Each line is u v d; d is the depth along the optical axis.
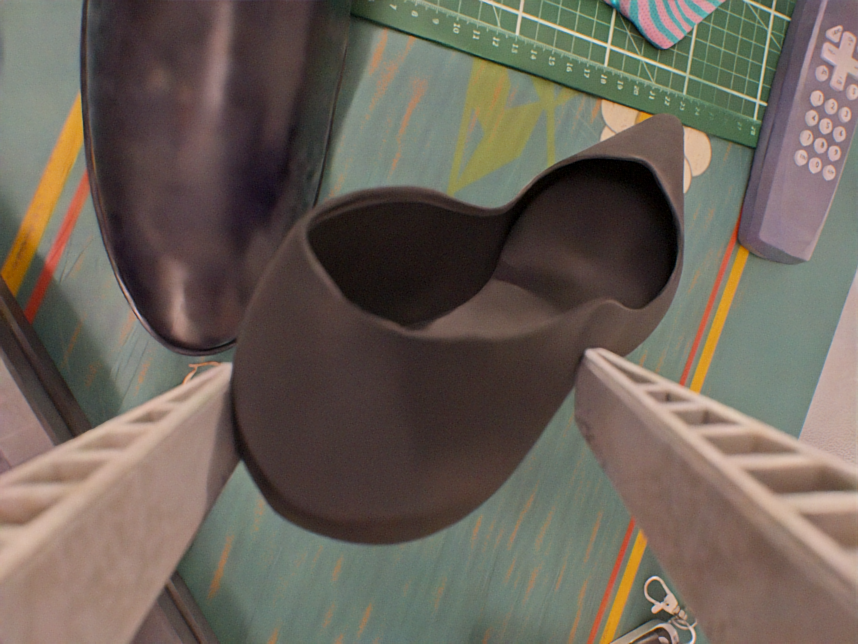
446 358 0.071
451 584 0.281
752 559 0.050
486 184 0.273
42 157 0.214
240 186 0.201
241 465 0.245
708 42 0.307
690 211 0.313
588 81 0.284
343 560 0.262
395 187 0.111
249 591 0.249
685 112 0.305
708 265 0.320
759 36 0.318
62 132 0.216
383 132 0.255
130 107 0.197
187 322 0.213
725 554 0.055
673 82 0.301
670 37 0.288
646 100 0.296
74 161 0.217
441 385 0.073
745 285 0.330
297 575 0.256
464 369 0.072
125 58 0.194
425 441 0.078
